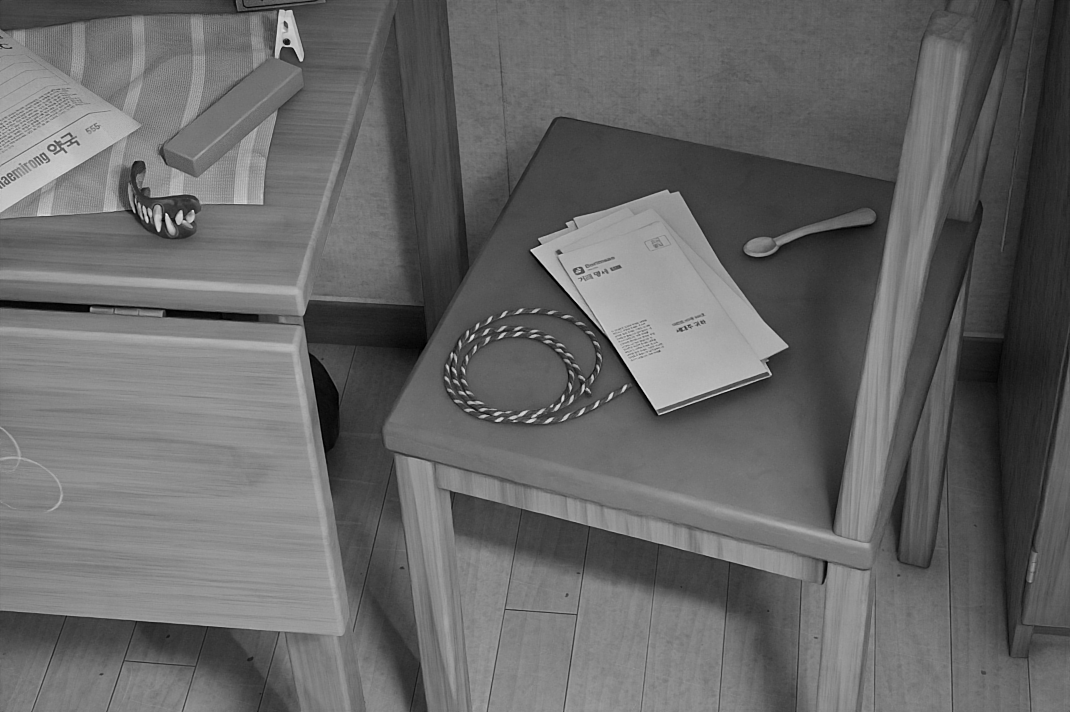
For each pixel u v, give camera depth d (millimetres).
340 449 2230
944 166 1276
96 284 1322
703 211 1798
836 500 1552
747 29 1999
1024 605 1916
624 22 2011
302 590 1464
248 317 1388
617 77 2056
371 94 2109
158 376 1335
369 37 1496
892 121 2051
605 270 1729
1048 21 1950
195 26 1513
